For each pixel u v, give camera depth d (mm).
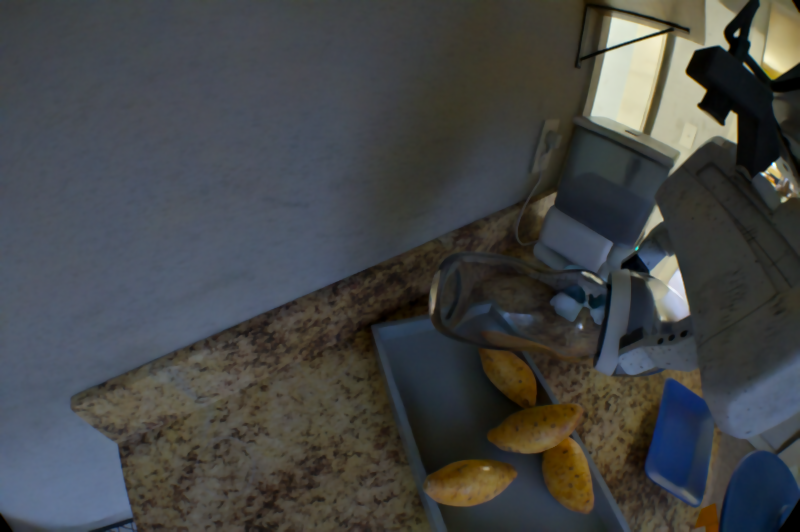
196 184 223
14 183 108
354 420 344
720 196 110
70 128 128
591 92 554
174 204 218
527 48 377
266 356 355
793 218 51
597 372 401
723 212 99
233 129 220
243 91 208
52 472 196
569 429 264
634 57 975
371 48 253
